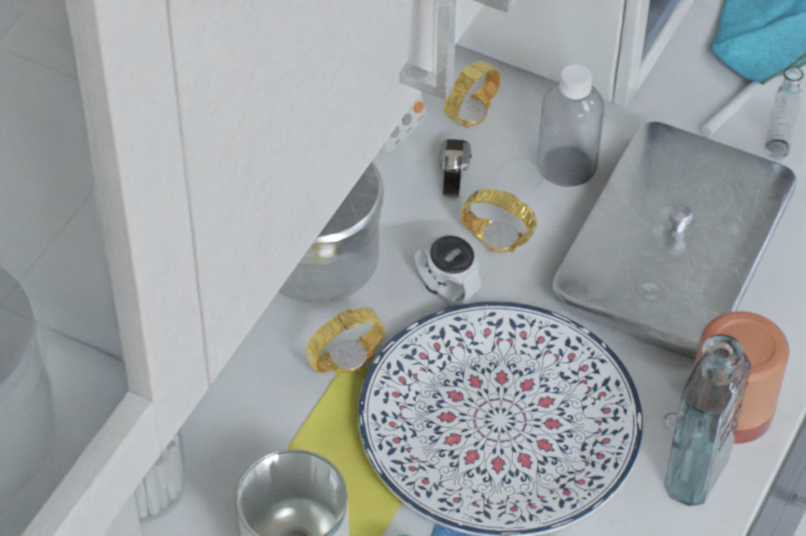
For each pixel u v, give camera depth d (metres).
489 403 1.929
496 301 1.989
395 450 1.888
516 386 1.941
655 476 1.893
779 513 2.448
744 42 2.202
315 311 2.009
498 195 2.017
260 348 1.981
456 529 1.833
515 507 1.855
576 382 1.946
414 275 2.037
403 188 2.106
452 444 1.900
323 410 1.935
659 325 1.951
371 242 1.988
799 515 2.738
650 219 2.031
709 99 2.184
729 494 1.881
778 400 1.946
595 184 2.111
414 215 2.084
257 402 1.942
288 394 1.948
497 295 2.022
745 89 2.176
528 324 1.977
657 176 2.066
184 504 1.873
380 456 1.879
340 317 1.922
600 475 1.873
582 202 2.096
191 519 1.863
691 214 2.007
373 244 1.996
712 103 2.181
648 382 1.958
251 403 1.942
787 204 2.053
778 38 2.217
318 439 1.915
